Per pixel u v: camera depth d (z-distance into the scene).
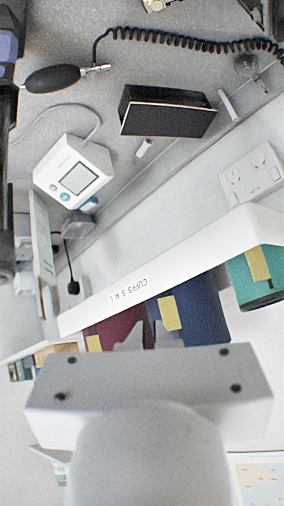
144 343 0.221
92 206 0.789
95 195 0.776
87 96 0.463
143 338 0.225
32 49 0.342
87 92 0.455
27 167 0.597
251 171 0.481
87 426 0.125
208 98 0.528
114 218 0.804
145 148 0.617
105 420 0.120
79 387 0.161
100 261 0.883
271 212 0.313
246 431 0.150
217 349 0.187
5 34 0.259
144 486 0.086
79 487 0.093
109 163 0.589
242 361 0.173
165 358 0.183
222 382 0.158
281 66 0.436
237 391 0.148
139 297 0.401
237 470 0.499
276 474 0.435
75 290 0.894
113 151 0.626
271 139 0.485
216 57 0.429
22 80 0.389
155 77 0.456
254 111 0.499
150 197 0.725
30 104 0.442
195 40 0.379
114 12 0.319
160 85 0.476
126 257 0.789
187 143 0.613
